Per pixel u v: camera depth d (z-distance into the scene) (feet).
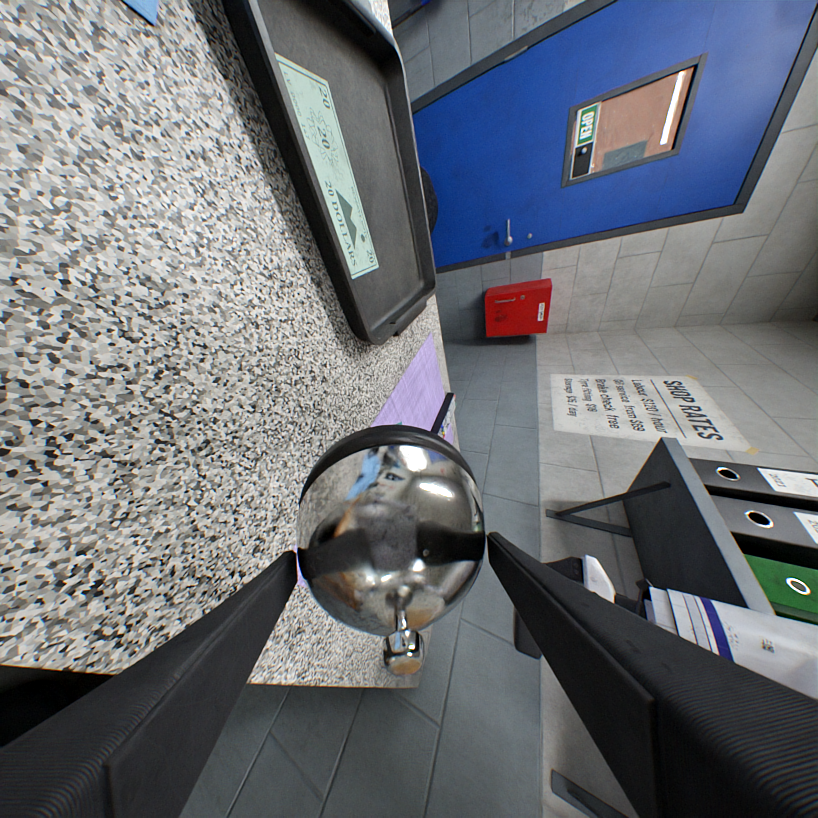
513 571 0.218
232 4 0.406
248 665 0.173
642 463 2.749
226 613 0.169
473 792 1.396
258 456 0.558
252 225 0.510
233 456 0.507
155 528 0.397
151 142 0.360
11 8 0.239
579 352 4.889
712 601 0.786
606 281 4.732
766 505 1.387
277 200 0.557
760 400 2.977
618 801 1.256
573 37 3.141
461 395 4.744
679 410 3.178
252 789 1.593
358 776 1.543
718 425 2.864
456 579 0.231
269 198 0.539
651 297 4.601
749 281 3.922
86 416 0.324
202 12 0.397
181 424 0.423
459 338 6.909
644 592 0.926
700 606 0.769
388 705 1.773
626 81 3.200
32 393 0.283
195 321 0.432
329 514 0.230
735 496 1.544
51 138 0.278
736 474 1.568
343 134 0.721
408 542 0.214
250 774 1.650
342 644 0.894
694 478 1.576
